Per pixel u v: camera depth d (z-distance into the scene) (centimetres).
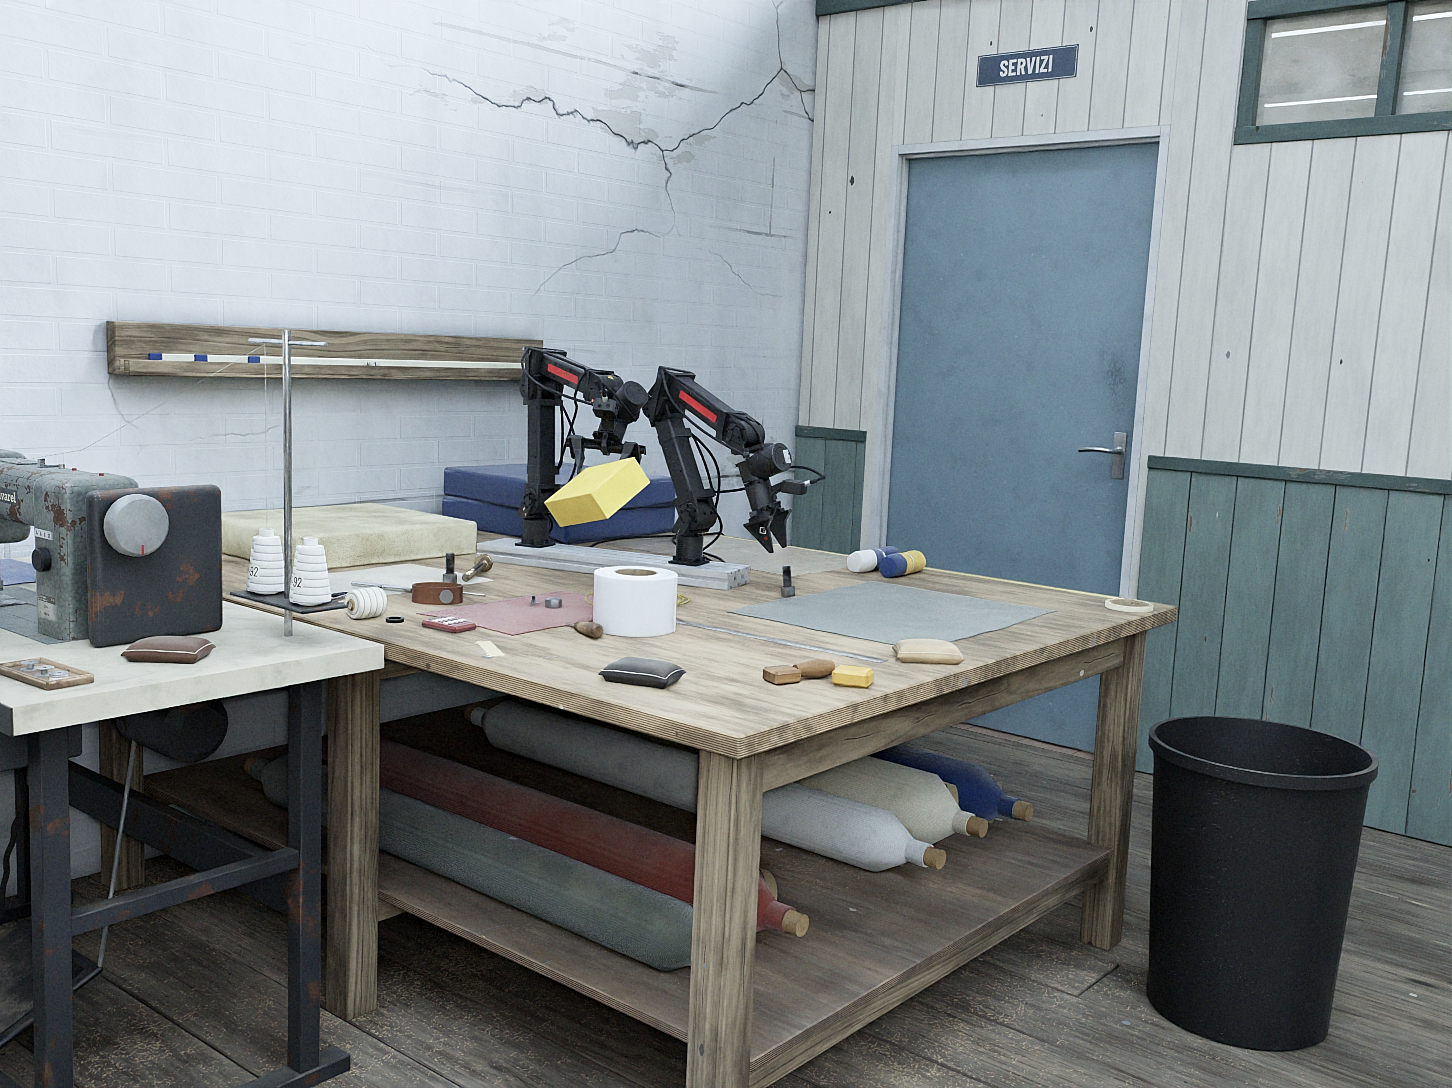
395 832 277.8
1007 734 483.2
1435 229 379.3
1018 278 465.5
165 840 264.7
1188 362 425.2
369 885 264.4
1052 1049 265.6
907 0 474.6
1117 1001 286.7
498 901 263.6
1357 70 589.0
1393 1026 282.4
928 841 295.6
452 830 270.1
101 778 282.9
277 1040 257.2
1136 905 337.2
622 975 235.2
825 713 203.9
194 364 322.9
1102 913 310.3
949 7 467.3
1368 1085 258.9
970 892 277.8
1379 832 399.4
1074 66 440.5
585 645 240.3
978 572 484.9
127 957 288.4
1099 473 452.9
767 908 245.0
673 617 253.5
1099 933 311.2
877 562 333.0
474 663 223.9
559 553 316.6
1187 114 419.3
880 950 249.2
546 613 265.9
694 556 306.5
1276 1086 256.5
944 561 493.3
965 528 486.7
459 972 286.6
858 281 499.7
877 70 487.3
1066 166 451.4
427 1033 261.6
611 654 234.3
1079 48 439.3
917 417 495.4
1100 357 449.3
